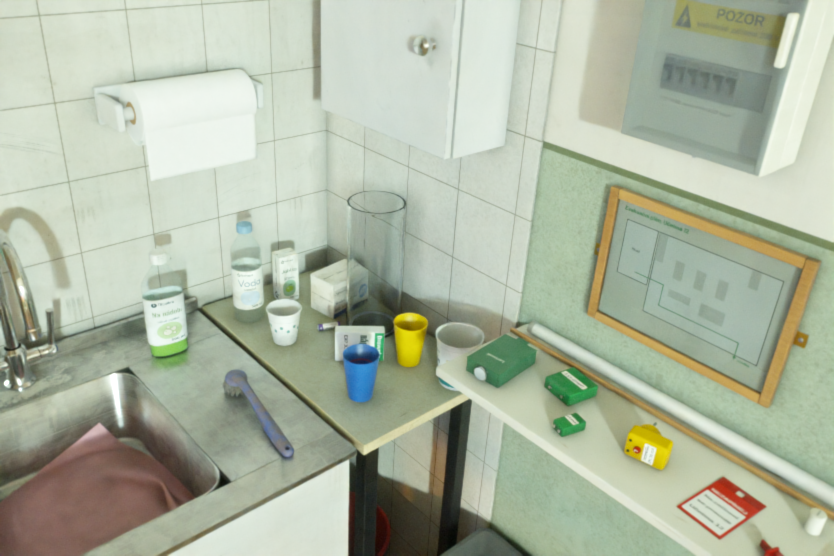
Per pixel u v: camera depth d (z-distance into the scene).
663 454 1.092
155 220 1.569
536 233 1.371
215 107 1.416
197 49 1.484
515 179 1.362
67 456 1.473
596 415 1.215
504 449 1.618
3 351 1.389
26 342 1.486
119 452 1.476
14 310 1.445
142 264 1.589
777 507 1.055
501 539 1.662
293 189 1.776
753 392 1.115
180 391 1.439
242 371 1.447
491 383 1.272
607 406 1.238
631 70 1.133
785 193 1.011
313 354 1.570
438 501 1.859
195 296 1.710
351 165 1.735
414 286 1.683
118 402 1.504
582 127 1.229
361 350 1.447
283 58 1.621
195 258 1.670
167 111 1.357
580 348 1.340
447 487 1.670
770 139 0.911
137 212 1.535
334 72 1.432
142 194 1.527
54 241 1.444
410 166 1.576
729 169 1.060
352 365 1.387
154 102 1.341
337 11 1.373
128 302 1.602
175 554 1.154
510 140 1.345
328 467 1.287
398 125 1.333
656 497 1.060
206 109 1.405
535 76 1.262
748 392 1.121
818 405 1.059
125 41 1.387
